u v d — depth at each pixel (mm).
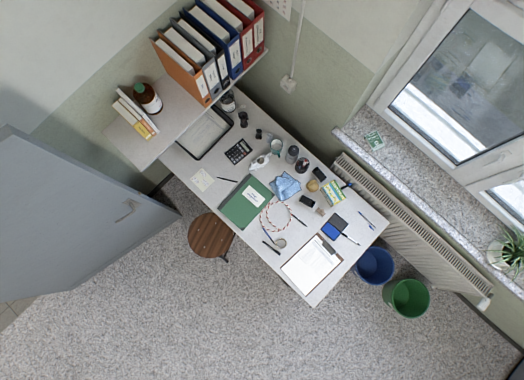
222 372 2692
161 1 1431
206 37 1538
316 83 1850
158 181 2836
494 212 1891
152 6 1413
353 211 2162
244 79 2614
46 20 1094
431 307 2773
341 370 2689
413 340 2726
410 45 1464
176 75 1693
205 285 2818
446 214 1955
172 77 1802
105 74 1494
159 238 2892
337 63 1567
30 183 1156
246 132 2265
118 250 2611
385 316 2764
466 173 1822
